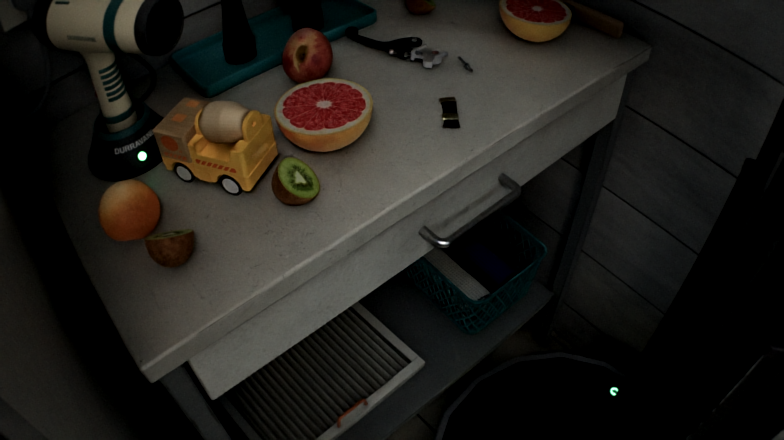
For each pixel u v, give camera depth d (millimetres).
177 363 516
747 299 513
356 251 637
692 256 1029
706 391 567
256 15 892
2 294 321
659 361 794
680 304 765
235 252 575
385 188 631
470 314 1277
